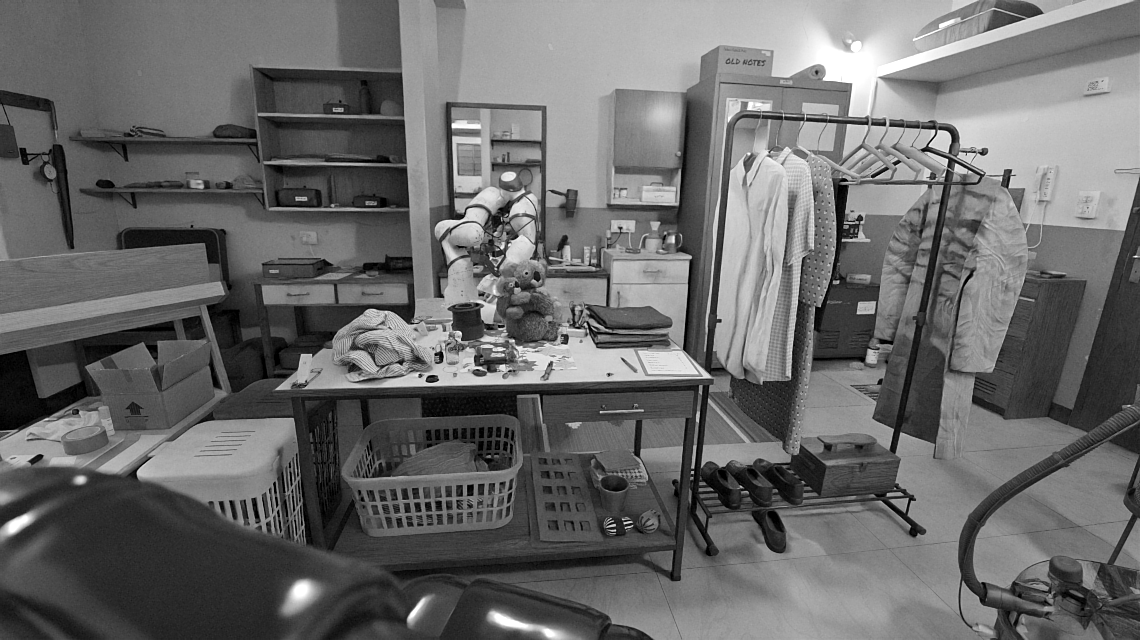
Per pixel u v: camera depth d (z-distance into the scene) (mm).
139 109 2990
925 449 2492
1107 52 2537
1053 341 2747
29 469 270
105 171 3033
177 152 3082
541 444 2470
